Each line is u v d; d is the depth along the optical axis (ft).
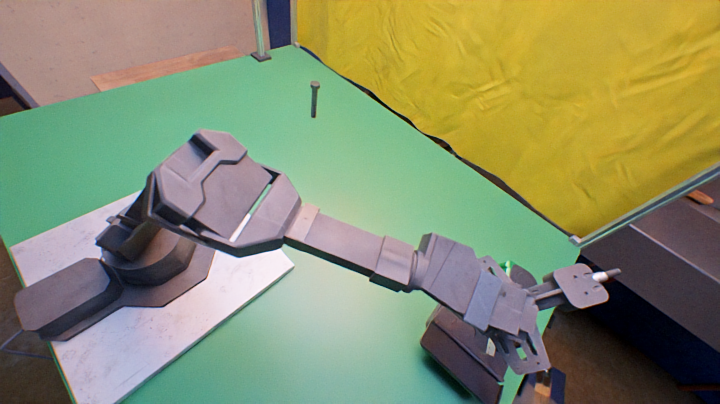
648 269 3.101
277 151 2.620
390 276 0.842
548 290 1.066
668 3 1.587
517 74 2.249
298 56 3.732
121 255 1.462
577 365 4.827
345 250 0.869
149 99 2.747
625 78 1.852
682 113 1.724
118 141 2.374
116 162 2.244
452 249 0.875
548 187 2.555
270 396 1.515
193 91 2.933
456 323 1.783
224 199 0.834
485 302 0.842
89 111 2.521
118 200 1.988
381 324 1.840
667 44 1.649
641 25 1.700
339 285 1.950
